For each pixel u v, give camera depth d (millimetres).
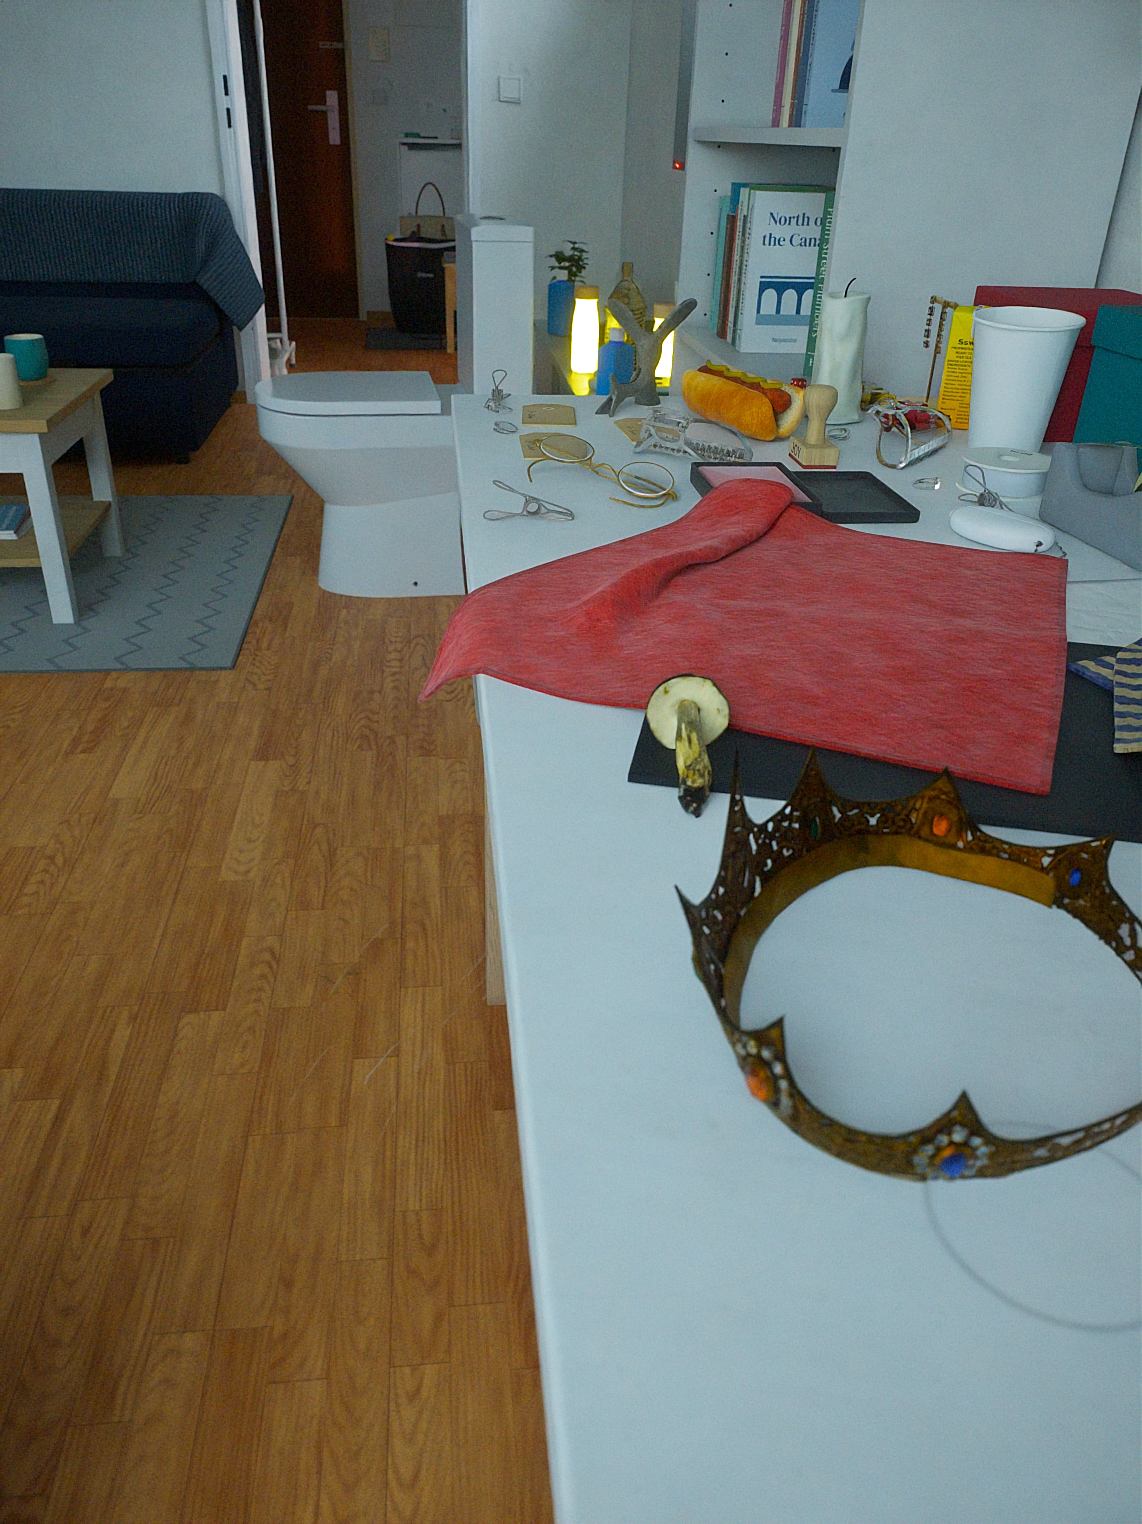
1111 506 743
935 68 1120
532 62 4049
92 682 2239
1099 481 801
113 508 2811
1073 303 1016
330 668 2329
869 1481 228
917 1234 280
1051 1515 223
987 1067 331
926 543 757
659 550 726
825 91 1416
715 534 737
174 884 1656
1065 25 1115
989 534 752
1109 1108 319
